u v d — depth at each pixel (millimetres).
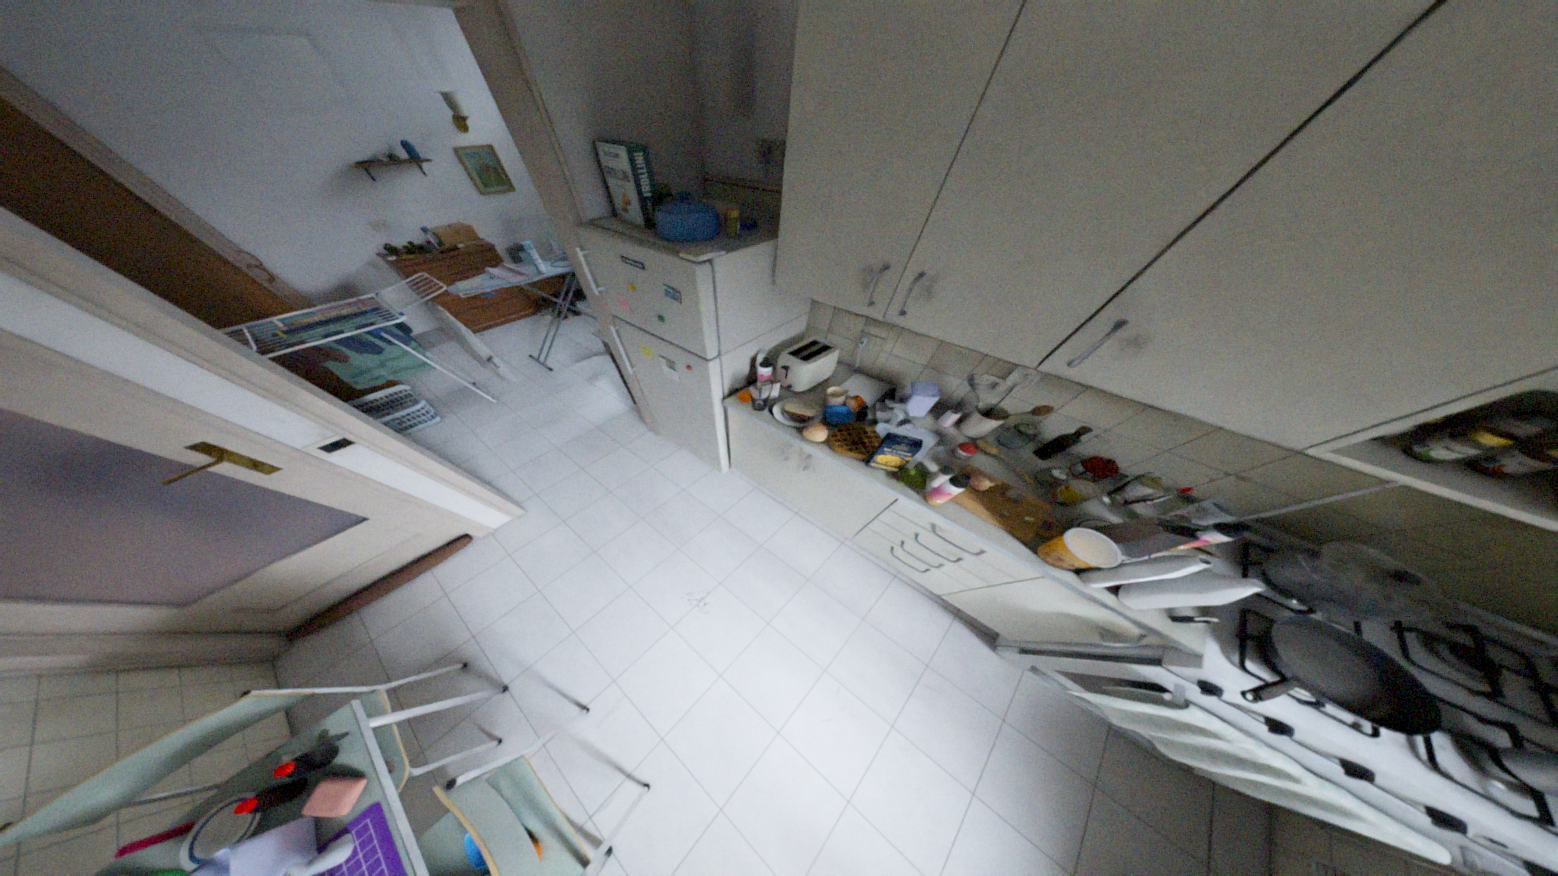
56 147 1275
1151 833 1133
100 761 933
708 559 1779
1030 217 646
